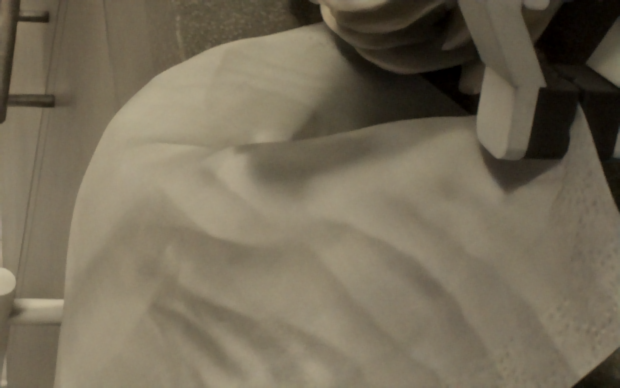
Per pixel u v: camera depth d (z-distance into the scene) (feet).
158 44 1.527
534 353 0.923
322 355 1.076
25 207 3.710
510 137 0.922
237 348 1.144
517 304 0.945
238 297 1.141
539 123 0.921
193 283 1.177
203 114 1.346
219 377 1.158
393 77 1.415
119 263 1.258
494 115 0.947
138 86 2.023
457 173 1.010
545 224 0.938
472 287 0.980
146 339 1.232
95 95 2.461
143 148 1.276
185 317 1.189
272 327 1.116
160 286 1.210
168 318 1.206
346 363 1.057
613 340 0.865
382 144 1.069
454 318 0.988
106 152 1.328
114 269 1.266
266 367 1.118
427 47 1.391
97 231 1.295
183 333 1.192
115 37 2.251
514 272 0.953
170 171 1.197
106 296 1.279
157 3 1.539
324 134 1.351
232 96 1.364
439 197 1.015
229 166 1.147
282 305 1.108
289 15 1.469
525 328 0.935
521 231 0.956
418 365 1.005
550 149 0.929
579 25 1.520
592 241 0.893
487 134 0.958
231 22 1.450
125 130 1.329
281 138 1.340
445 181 1.015
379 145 1.070
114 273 1.266
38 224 3.370
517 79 0.906
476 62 1.365
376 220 1.046
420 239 1.020
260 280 1.123
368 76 1.408
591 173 0.900
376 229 1.046
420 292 1.015
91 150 2.491
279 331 1.111
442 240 1.007
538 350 0.921
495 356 0.952
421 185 1.027
